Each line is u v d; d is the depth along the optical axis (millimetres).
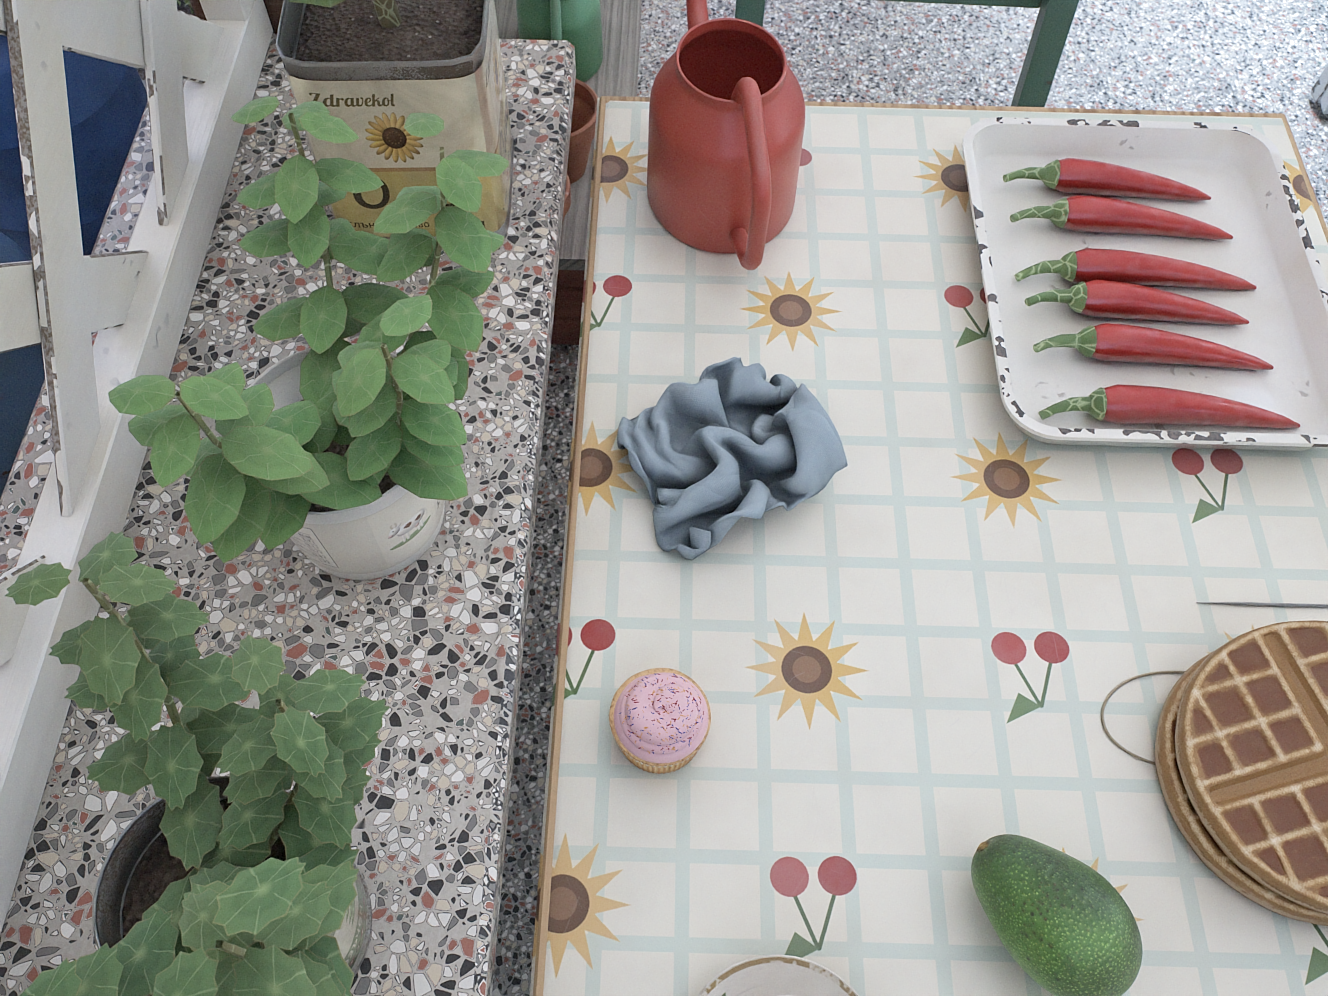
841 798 693
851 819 687
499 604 713
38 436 773
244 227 872
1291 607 762
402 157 786
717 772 701
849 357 865
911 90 2106
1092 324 880
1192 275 883
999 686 731
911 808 690
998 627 752
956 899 664
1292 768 663
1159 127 947
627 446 779
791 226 933
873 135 988
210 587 717
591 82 1670
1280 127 998
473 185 554
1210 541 787
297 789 503
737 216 878
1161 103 2096
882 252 919
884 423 834
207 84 886
